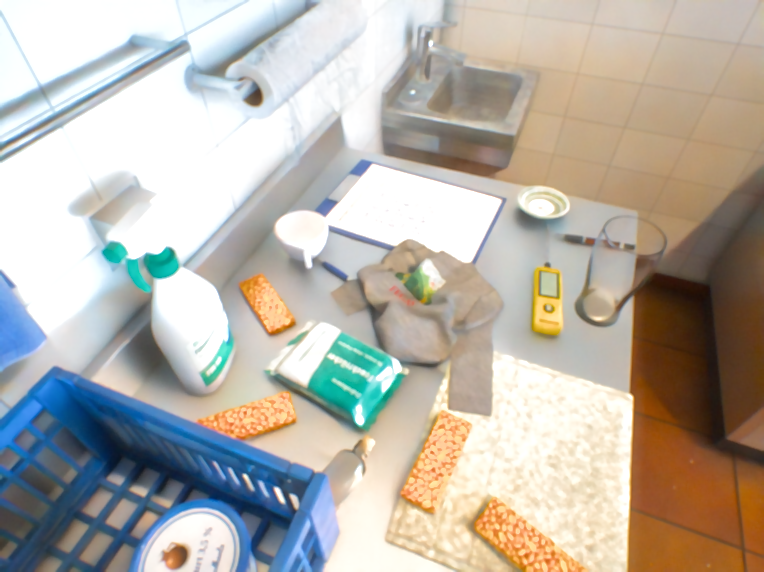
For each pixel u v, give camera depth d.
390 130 1.316
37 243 0.473
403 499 0.545
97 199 0.524
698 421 1.595
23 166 0.440
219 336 0.613
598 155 1.721
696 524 1.376
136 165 0.562
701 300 1.962
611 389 0.644
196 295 0.554
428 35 1.281
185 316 0.541
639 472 1.477
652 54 1.447
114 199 0.546
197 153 0.654
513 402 0.629
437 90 1.380
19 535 0.520
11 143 0.364
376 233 0.856
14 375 0.489
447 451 0.568
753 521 1.383
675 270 1.931
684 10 1.346
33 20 0.415
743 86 1.419
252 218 0.791
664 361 1.756
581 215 0.904
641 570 1.295
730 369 1.503
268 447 0.589
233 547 0.407
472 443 0.591
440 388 0.643
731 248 1.746
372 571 0.500
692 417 1.604
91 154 0.503
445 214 0.894
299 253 0.768
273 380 0.654
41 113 0.443
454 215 0.893
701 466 1.491
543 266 0.810
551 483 0.558
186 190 0.653
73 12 0.445
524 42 1.553
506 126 1.221
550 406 0.626
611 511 0.537
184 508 0.427
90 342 0.569
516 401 0.631
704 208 1.714
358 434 0.602
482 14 1.541
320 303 0.749
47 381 0.457
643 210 1.803
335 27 0.705
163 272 0.507
